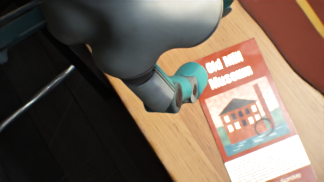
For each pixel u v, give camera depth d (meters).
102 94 2.036
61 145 2.052
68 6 0.447
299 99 1.034
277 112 1.030
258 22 1.078
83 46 2.144
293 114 1.028
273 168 1.005
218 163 1.020
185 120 1.048
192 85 0.577
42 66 2.141
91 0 0.432
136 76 0.474
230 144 1.025
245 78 1.054
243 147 1.021
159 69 0.504
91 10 0.440
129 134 2.034
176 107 0.540
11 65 2.157
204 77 0.599
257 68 1.056
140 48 0.449
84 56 2.133
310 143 1.011
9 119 1.851
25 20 0.481
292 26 1.069
